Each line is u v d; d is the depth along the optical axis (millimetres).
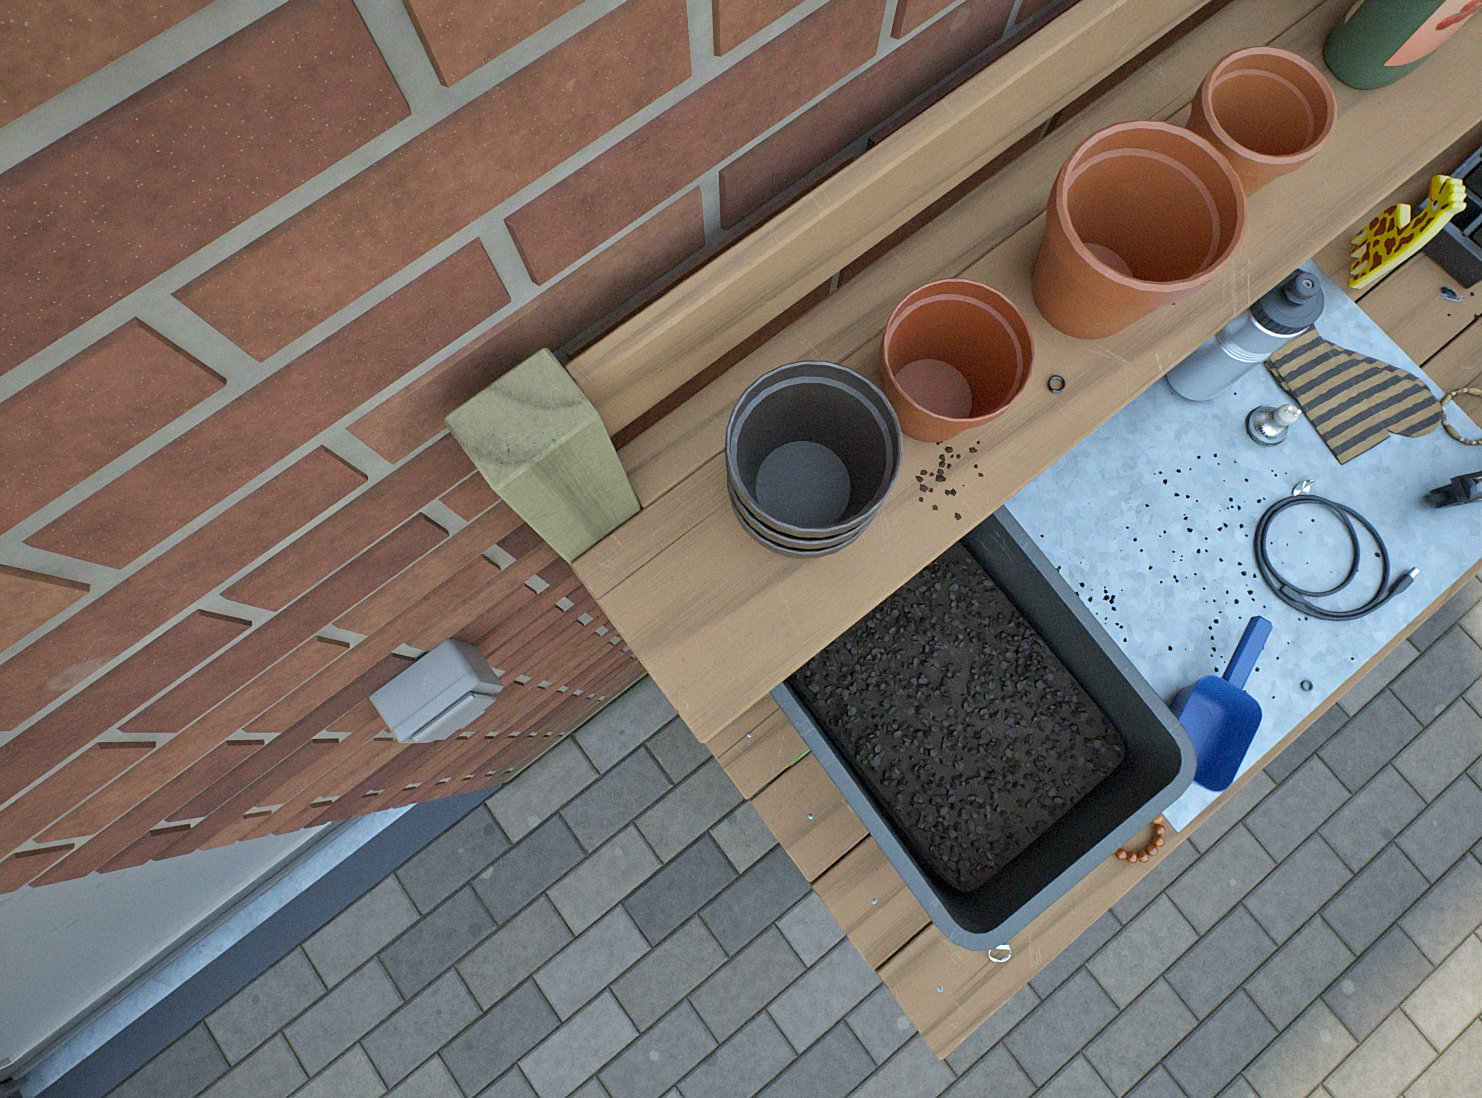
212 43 225
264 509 407
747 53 371
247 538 418
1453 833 1754
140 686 466
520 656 970
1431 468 1002
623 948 1704
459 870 1735
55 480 308
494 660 905
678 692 541
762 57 374
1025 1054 1665
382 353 370
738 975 1694
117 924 1325
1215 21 650
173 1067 1656
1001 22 492
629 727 1796
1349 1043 1670
